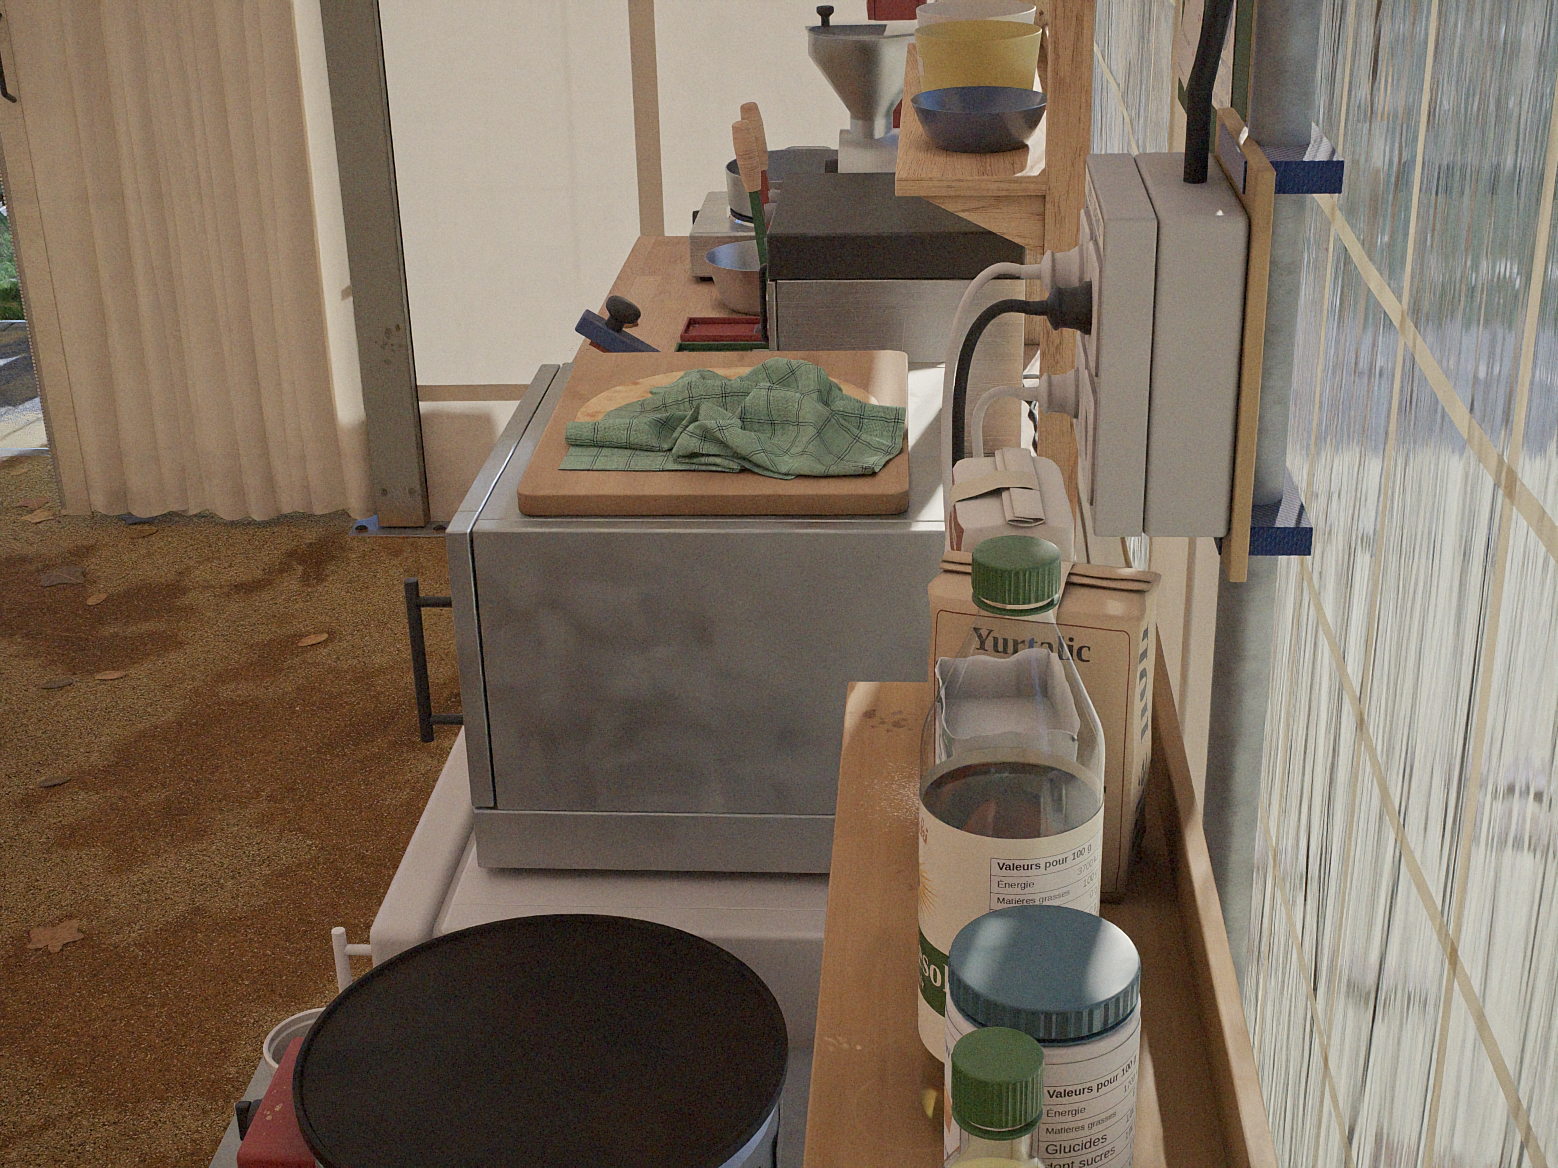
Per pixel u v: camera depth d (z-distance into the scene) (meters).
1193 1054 0.982
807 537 1.646
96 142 4.499
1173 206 1.342
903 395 1.881
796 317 2.616
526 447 1.838
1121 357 1.358
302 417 4.706
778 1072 1.441
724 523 1.662
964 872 0.863
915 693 1.335
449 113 4.456
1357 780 1.323
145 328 4.660
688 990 1.538
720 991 1.536
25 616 4.417
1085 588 1.064
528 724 1.734
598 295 4.600
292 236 4.538
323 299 4.607
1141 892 1.112
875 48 3.129
